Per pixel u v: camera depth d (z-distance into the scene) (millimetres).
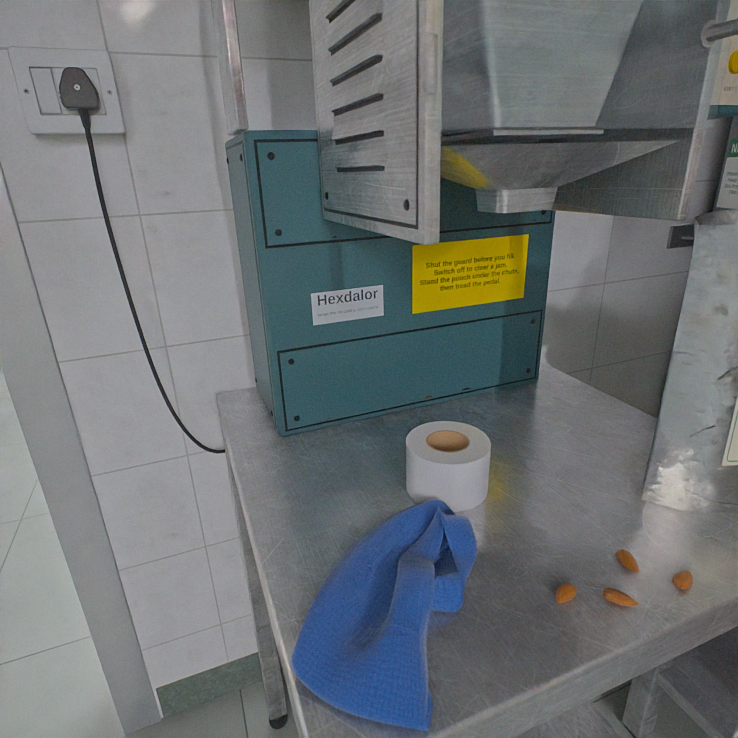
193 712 1034
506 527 450
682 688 846
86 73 599
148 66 649
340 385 618
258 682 1089
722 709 812
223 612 992
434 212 327
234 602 993
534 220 642
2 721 1031
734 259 380
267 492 512
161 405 805
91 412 769
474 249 624
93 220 684
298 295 560
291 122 735
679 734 962
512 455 561
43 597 1334
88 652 1174
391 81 336
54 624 1251
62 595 1338
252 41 682
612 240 1039
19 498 1755
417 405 674
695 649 912
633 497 484
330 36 425
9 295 672
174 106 674
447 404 687
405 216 350
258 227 520
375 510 479
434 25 288
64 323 713
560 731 752
